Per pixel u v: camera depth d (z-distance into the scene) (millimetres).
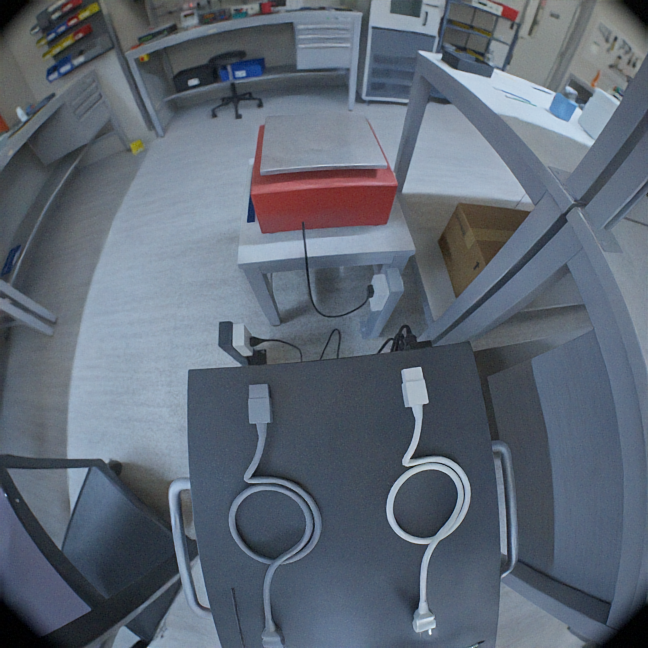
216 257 1306
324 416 311
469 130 1951
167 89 1877
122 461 887
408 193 1511
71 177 1728
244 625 189
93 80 1092
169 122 2020
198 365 1082
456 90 486
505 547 740
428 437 299
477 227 756
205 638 551
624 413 207
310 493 273
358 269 1278
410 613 198
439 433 301
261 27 1571
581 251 284
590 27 897
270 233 736
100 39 804
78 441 896
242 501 266
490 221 771
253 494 271
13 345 1070
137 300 1207
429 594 210
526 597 275
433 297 899
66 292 1231
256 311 1186
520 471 481
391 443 298
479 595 200
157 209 1473
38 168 1277
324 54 1465
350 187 592
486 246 725
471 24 1408
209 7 1261
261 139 673
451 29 1566
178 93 1764
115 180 1658
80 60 847
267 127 639
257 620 194
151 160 1730
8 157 623
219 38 1588
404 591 215
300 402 318
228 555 235
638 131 139
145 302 1202
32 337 1101
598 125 397
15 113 815
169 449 930
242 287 1235
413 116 775
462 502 257
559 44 1404
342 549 244
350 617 200
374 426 306
